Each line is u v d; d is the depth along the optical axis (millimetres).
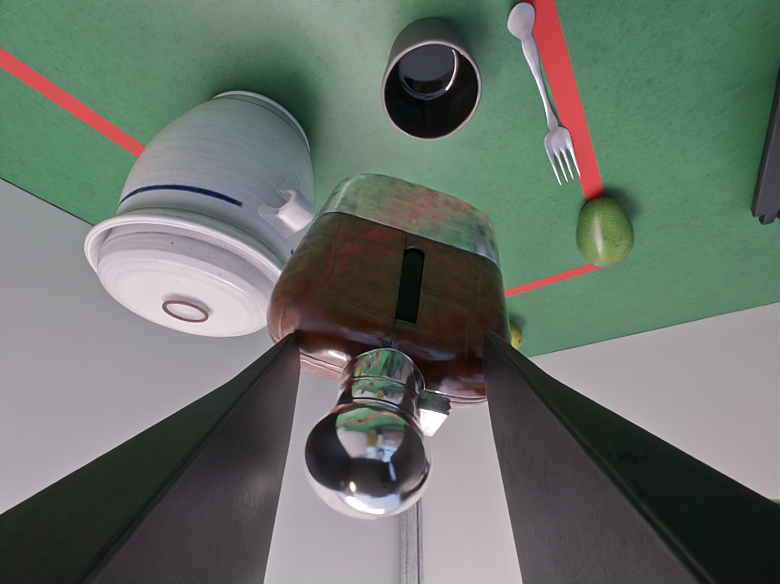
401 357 97
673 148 381
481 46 301
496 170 410
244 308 257
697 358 680
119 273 224
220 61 313
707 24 283
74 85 331
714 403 634
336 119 359
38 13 281
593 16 281
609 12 278
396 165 406
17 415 374
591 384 770
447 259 134
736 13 275
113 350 469
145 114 356
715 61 306
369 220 140
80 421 417
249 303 252
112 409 447
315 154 395
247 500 66
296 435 670
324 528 654
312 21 287
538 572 66
